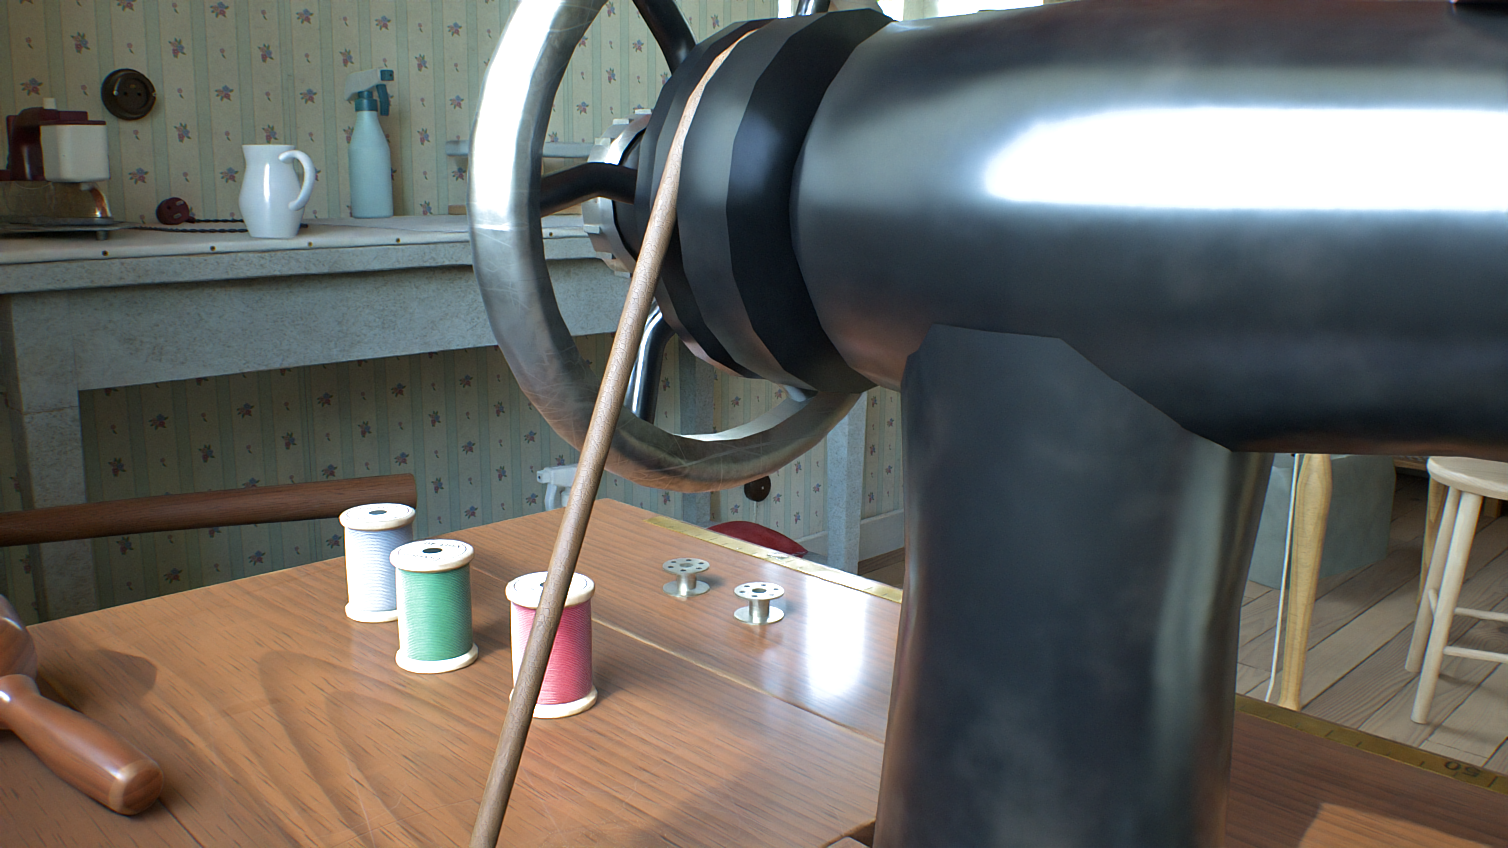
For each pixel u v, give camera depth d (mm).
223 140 1810
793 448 304
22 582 1704
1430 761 381
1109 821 207
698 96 243
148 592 1833
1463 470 2090
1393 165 157
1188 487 196
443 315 1551
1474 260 152
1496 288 151
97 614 496
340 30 1910
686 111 243
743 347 250
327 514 1208
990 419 202
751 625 497
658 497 2539
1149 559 199
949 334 206
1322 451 187
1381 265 159
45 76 1626
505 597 525
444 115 2061
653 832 340
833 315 227
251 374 1896
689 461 280
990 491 204
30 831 332
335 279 1442
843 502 2177
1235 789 365
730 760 383
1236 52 176
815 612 512
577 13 240
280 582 539
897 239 208
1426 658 2124
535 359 248
